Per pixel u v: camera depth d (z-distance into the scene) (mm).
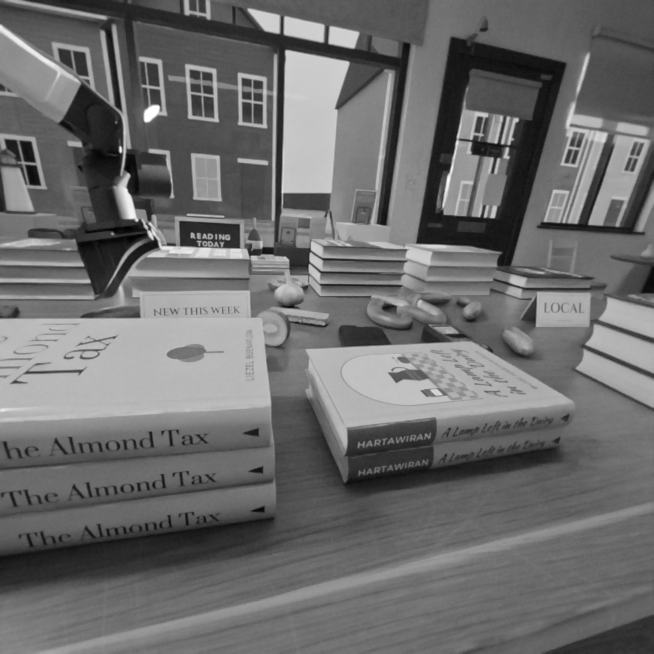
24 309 568
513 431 279
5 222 1872
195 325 298
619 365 424
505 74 2608
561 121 2864
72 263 614
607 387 436
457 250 849
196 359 235
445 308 751
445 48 2434
